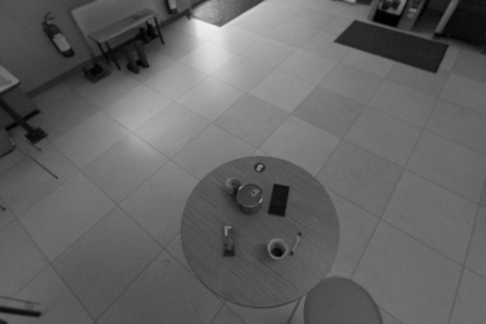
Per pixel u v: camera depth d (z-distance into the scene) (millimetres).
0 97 2370
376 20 4027
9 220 2201
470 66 3307
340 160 2465
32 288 1863
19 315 1758
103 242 2056
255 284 875
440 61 3386
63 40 3053
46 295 1832
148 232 2095
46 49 3091
